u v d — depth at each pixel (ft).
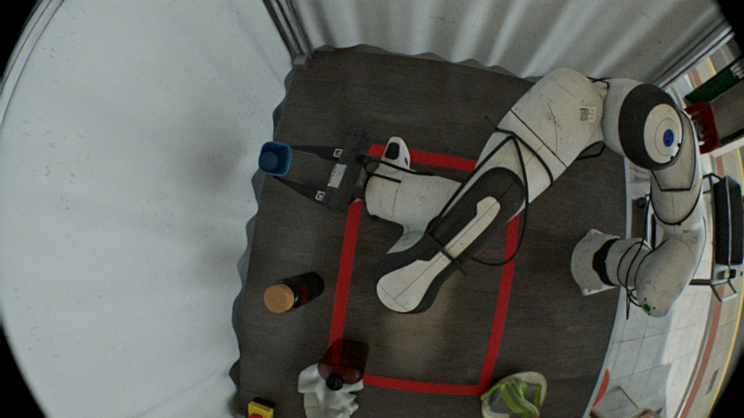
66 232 0.595
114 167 0.847
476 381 1.962
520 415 1.721
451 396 1.953
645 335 4.160
